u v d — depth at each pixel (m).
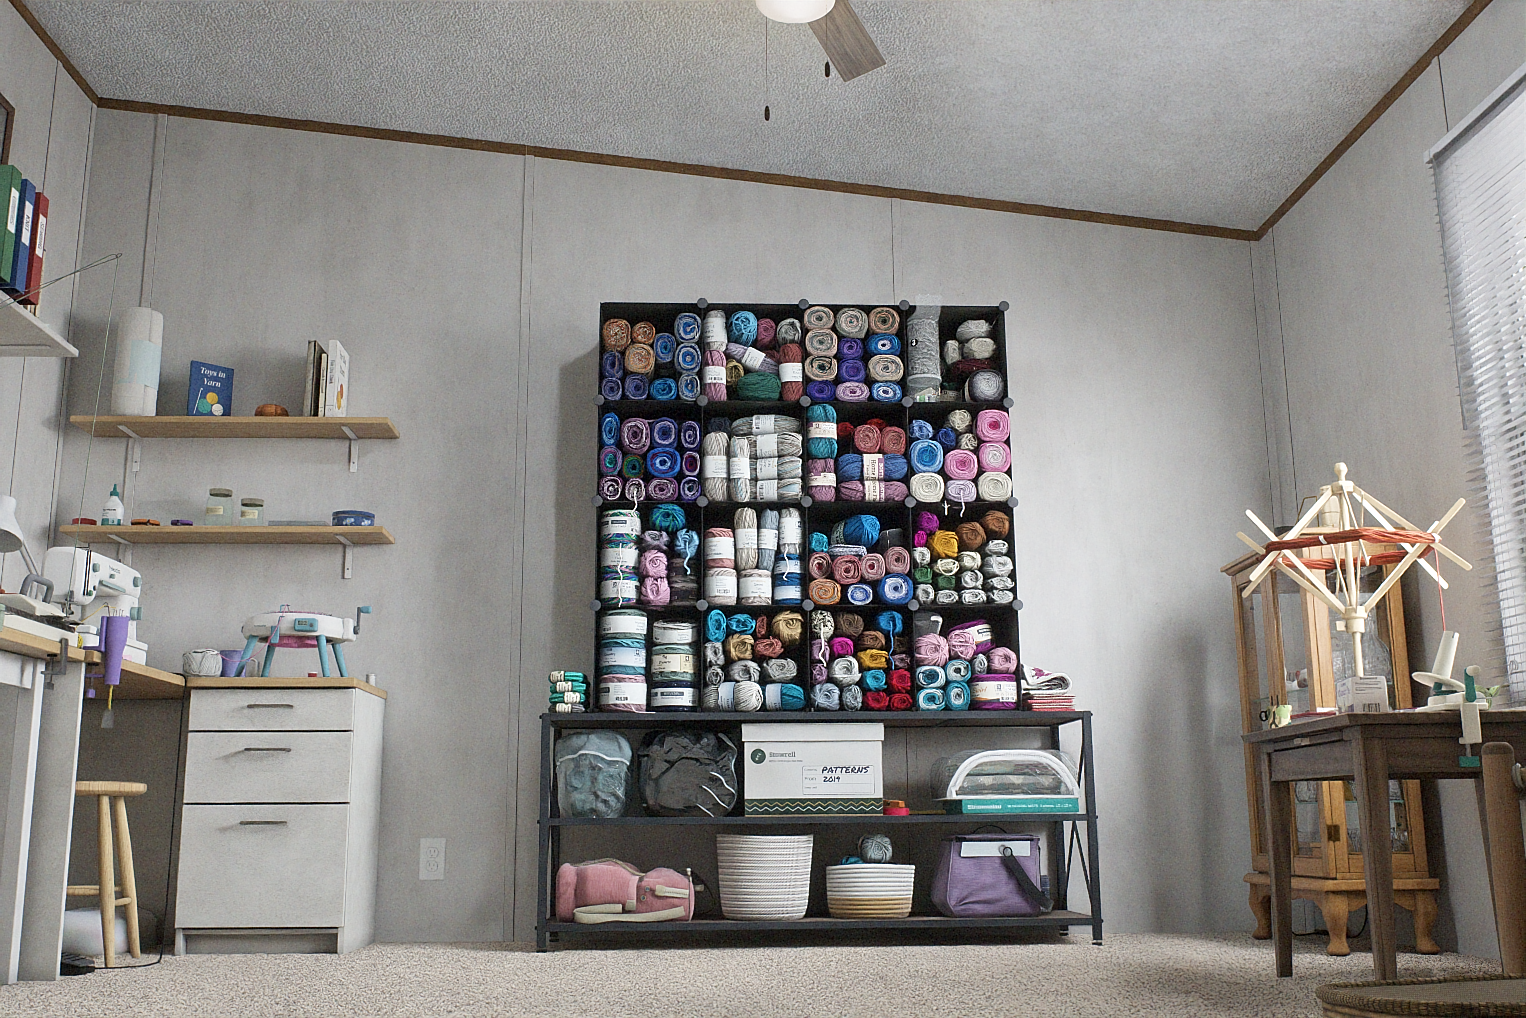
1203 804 4.540
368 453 4.645
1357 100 4.064
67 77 4.623
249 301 4.733
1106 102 4.229
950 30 3.938
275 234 4.786
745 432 4.411
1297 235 4.632
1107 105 4.244
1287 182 4.593
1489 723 2.669
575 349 4.753
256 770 3.993
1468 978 1.529
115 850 4.307
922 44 4.024
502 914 4.365
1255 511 4.751
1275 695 4.028
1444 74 3.716
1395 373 3.982
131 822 4.327
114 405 4.477
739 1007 2.740
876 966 3.518
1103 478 4.749
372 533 4.417
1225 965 3.440
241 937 3.955
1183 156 4.495
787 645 4.263
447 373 4.715
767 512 4.310
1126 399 4.811
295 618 4.112
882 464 4.326
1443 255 3.613
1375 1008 1.342
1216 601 4.680
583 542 4.619
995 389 4.397
